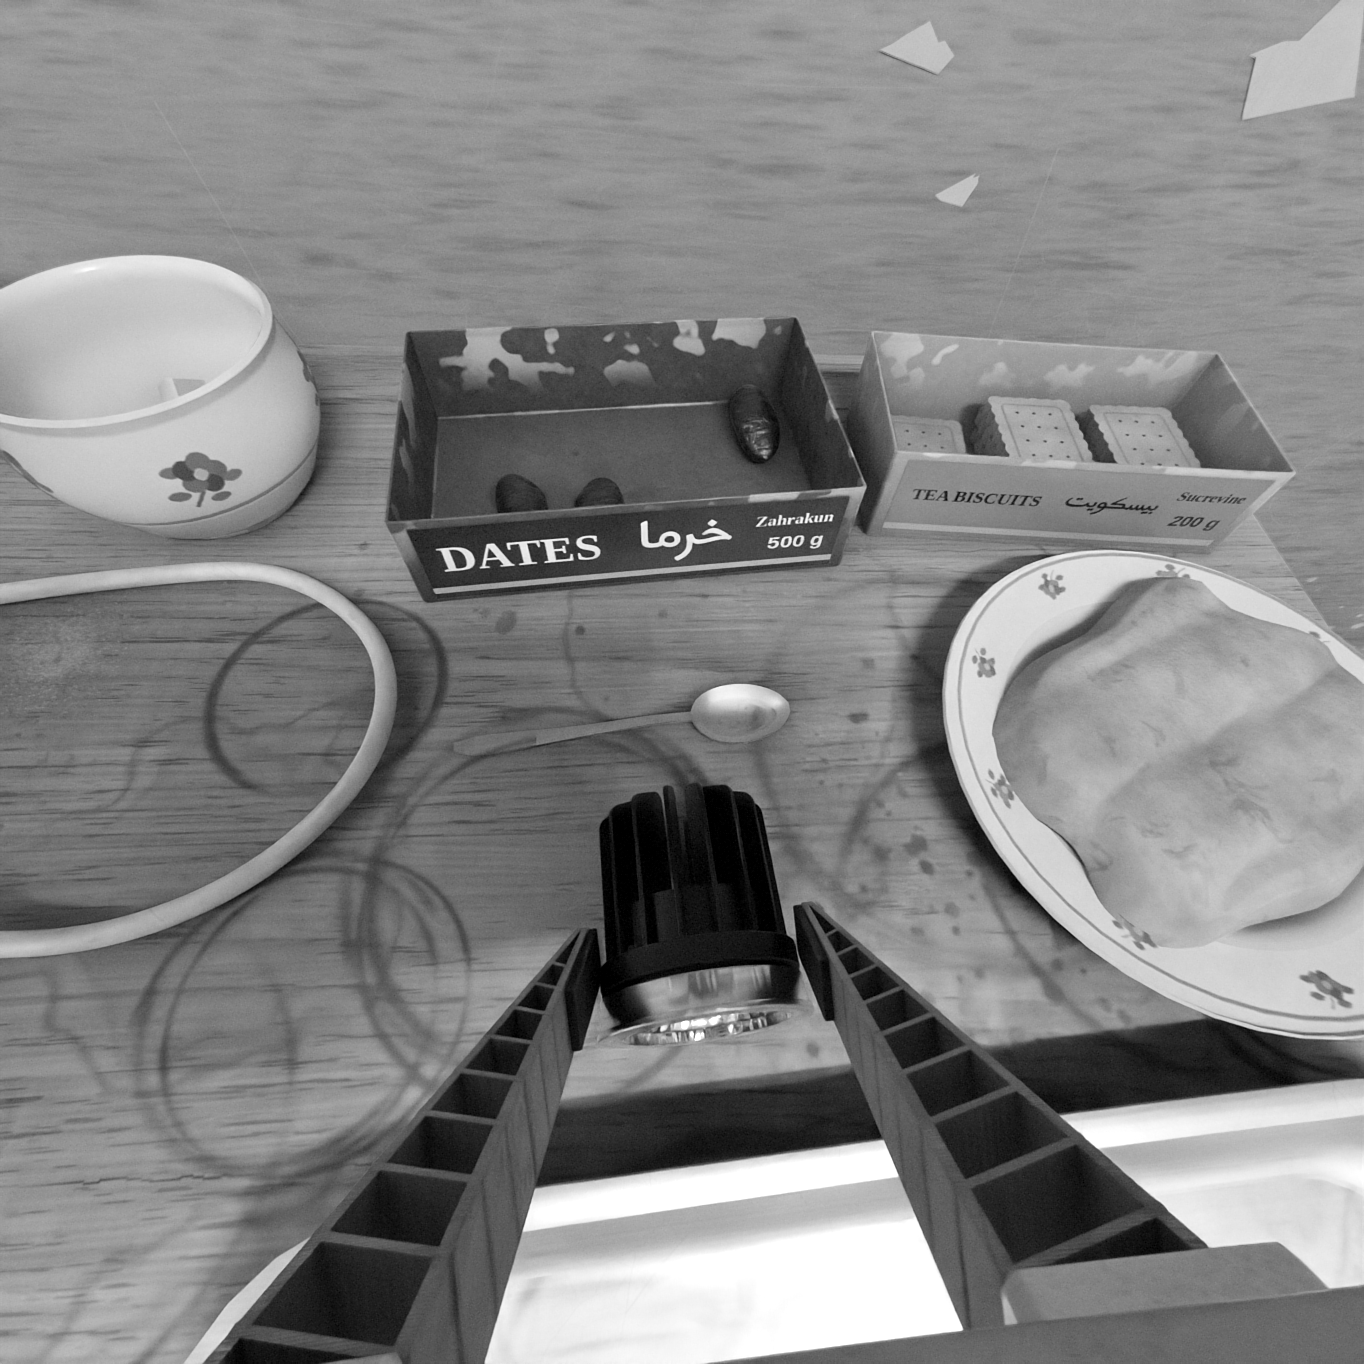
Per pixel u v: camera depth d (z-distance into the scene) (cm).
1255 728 19.8
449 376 27.1
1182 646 21.1
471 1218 7.2
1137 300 32.0
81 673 21.6
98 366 24.3
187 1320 14.0
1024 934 19.0
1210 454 27.4
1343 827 18.5
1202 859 17.6
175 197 26.3
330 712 21.4
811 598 24.9
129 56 22.8
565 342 26.7
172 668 21.8
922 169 26.8
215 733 20.8
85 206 26.5
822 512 22.9
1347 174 28.0
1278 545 48.5
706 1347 14.1
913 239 29.0
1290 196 28.6
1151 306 32.3
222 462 20.8
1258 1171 16.2
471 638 23.1
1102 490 24.3
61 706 20.9
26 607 22.7
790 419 29.6
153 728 20.7
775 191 27.2
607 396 29.1
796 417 28.7
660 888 15.3
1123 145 26.5
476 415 28.8
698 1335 14.2
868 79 24.3
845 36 23.3
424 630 23.2
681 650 23.4
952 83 24.5
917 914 19.1
